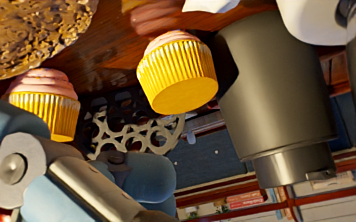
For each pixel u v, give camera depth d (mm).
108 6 204
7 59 211
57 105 249
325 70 529
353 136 1789
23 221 68
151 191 96
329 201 1880
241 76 257
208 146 2134
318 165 246
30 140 60
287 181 248
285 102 243
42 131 71
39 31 192
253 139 254
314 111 244
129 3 206
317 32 224
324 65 494
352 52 178
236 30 258
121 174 93
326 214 1881
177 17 239
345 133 1806
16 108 69
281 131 242
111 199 55
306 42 247
